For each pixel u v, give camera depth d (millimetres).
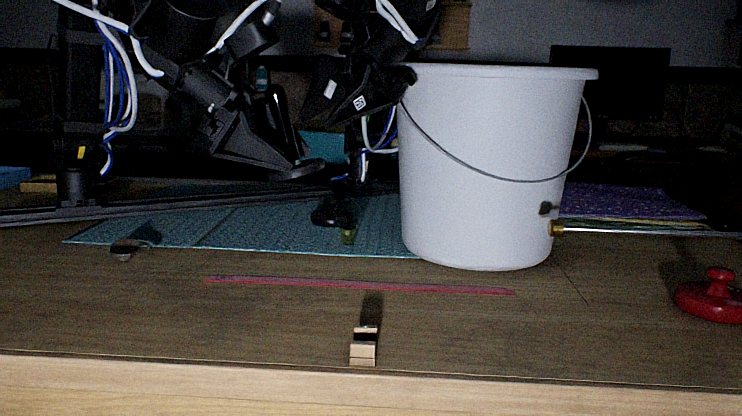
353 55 701
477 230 801
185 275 785
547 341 627
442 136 782
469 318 678
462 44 2930
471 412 553
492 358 588
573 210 1062
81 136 975
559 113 773
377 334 632
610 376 560
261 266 827
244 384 560
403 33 710
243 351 588
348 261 857
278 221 1053
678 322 683
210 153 626
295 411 607
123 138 2411
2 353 571
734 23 2785
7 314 655
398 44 709
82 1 867
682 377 562
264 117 720
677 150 2474
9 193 1204
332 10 684
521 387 544
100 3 874
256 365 562
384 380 550
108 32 744
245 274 795
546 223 829
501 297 741
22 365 569
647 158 2063
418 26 709
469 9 2891
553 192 818
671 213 1045
